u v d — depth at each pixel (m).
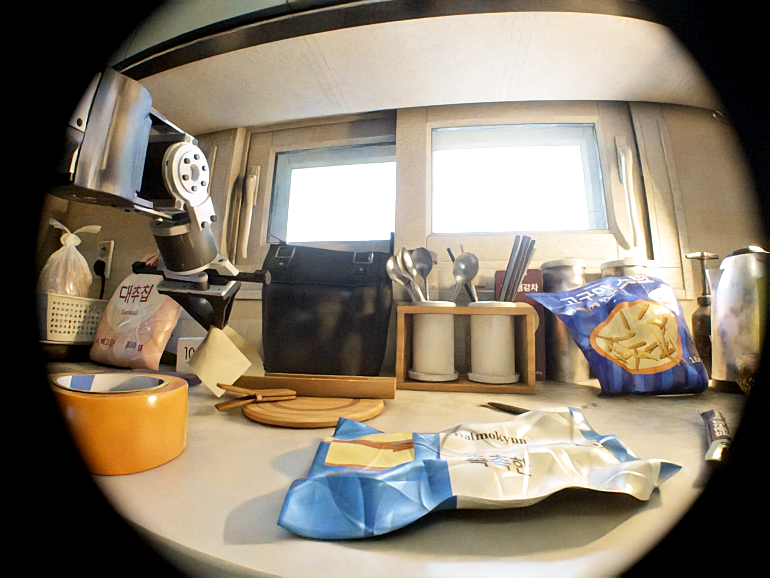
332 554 0.119
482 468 0.178
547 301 0.542
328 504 0.148
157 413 0.183
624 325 0.442
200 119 0.806
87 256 0.903
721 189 0.640
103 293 0.847
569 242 0.700
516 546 0.124
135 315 0.527
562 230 0.714
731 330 0.370
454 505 0.145
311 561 0.113
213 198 0.846
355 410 0.320
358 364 0.497
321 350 0.502
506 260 0.716
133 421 0.168
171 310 0.528
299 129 0.911
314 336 0.511
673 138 0.676
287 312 0.531
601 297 0.498
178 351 0.544
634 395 0.411
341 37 0.570
